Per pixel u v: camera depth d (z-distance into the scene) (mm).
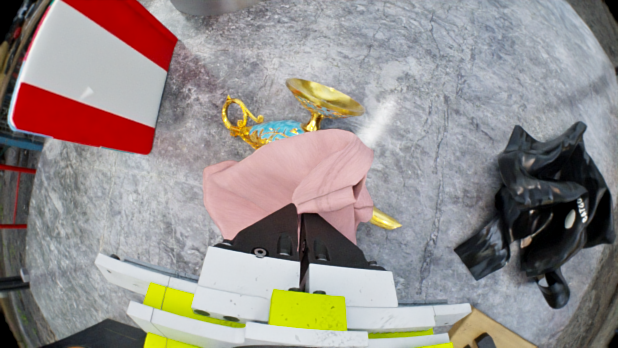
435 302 129
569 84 233
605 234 149
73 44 130
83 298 284
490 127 245
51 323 298
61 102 136
